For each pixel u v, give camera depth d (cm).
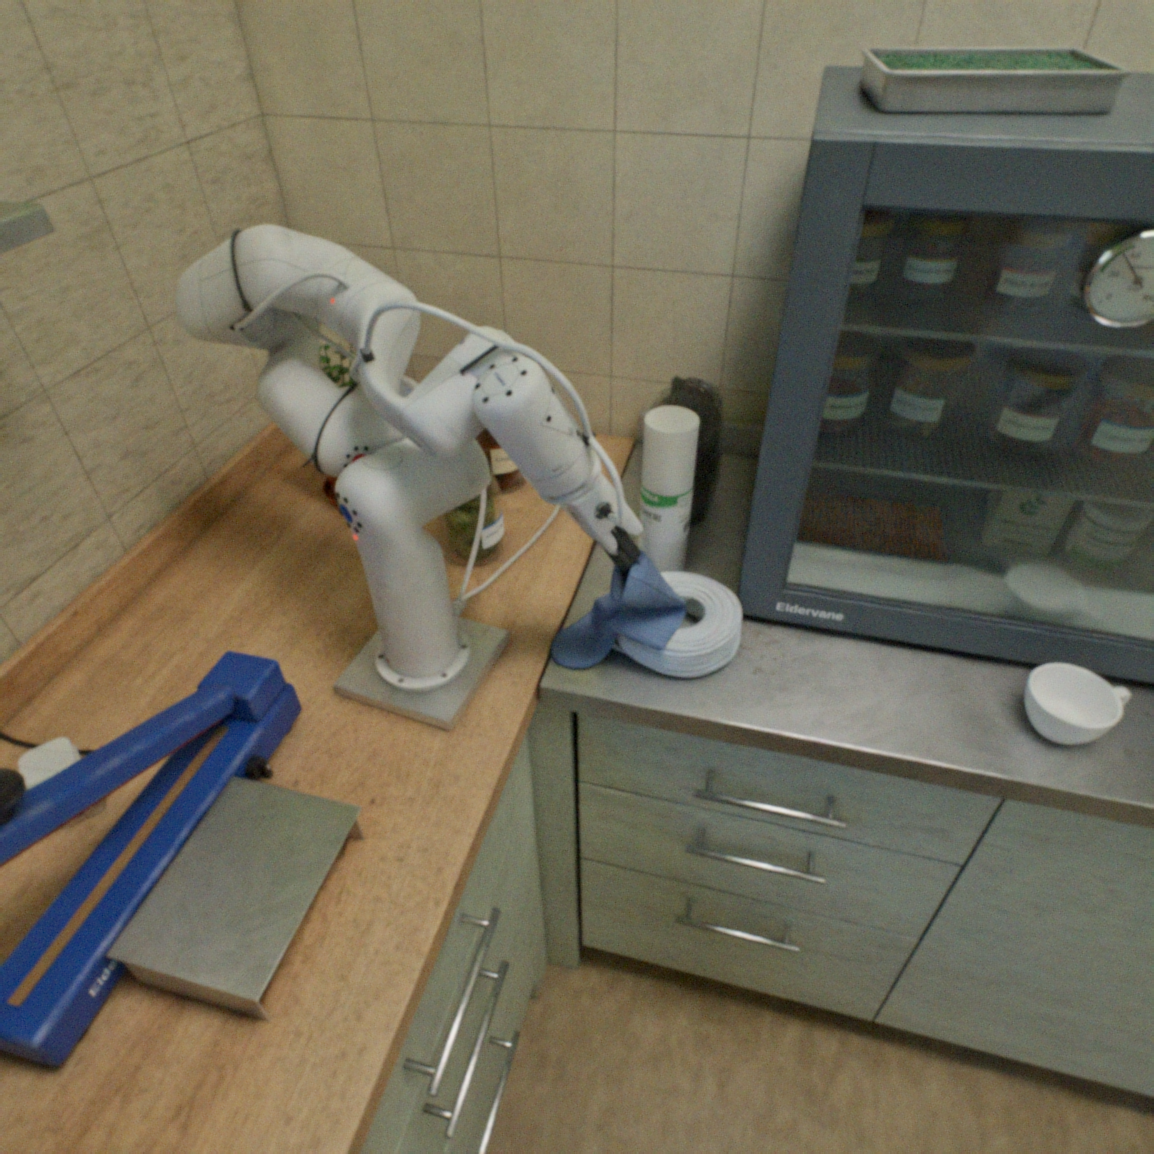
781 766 104.6
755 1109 142.8
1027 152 69.0
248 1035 72.4
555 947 157.0
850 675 104.6
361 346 80.1
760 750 103.7
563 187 125.8
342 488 83.9
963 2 99.3
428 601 94.1
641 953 150.6
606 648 106.6
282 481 141.4
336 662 107.6
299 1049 71.4
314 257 84.3
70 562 108.0
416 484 85.0
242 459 136.8
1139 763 93.6
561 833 128.6
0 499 96.6
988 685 103.0
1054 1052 133.7
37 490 101.3
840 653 107.7
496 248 135.0
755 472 141.7
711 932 138.3
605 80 114.8
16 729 99.5
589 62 113.9
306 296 85.1
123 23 102.8
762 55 108.1
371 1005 74.2
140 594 118.7
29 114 92.6
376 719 100.0
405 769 94.2
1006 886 108.5
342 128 128.9
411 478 84.7
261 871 77.9
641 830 123.3
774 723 98.7
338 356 157.6
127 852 79.3
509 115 121.1
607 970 161.4
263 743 92.2
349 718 100.2
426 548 90.3
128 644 110.7
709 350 136.7
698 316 133.4
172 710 82.9
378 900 81.9
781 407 90.0
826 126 74.9
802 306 82.2
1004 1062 148.1
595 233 129.1
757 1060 148.7
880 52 87.7
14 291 94.1
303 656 108.5
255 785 85.5
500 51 115.9
